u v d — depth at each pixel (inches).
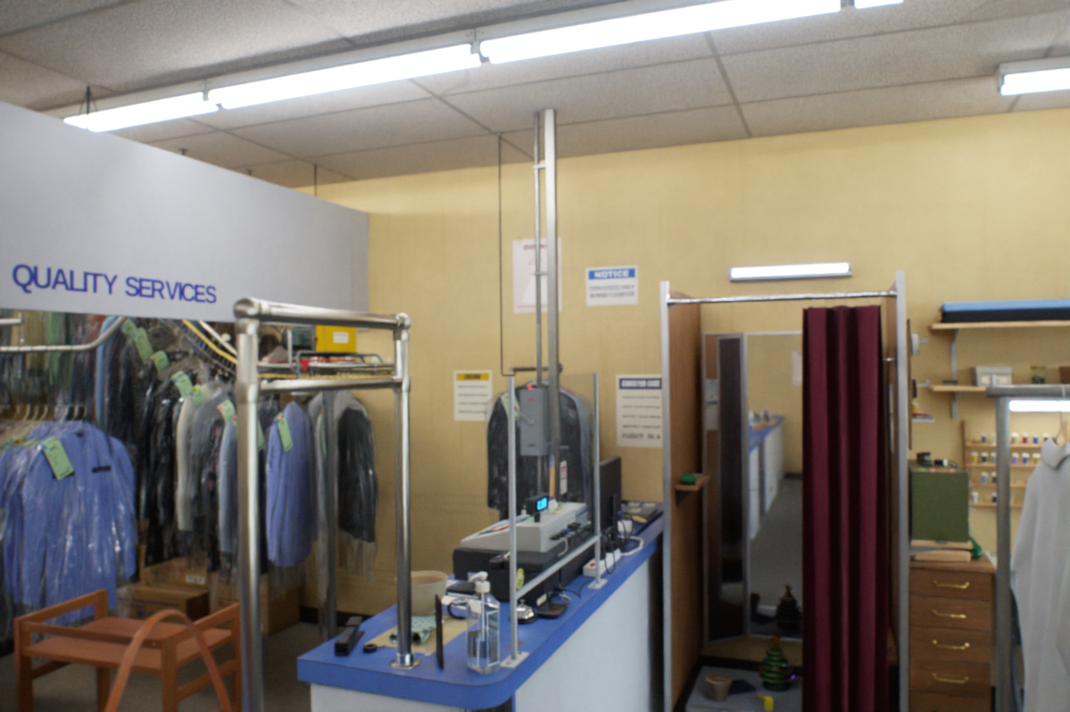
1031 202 144.76
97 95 131.60
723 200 165.32
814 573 127.15
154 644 90.91
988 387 64.33
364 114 145.13
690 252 167.75
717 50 116.74
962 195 149.00
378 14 103.30
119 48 112.09
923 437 151.22
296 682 163.21
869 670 121.36
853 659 125.98
